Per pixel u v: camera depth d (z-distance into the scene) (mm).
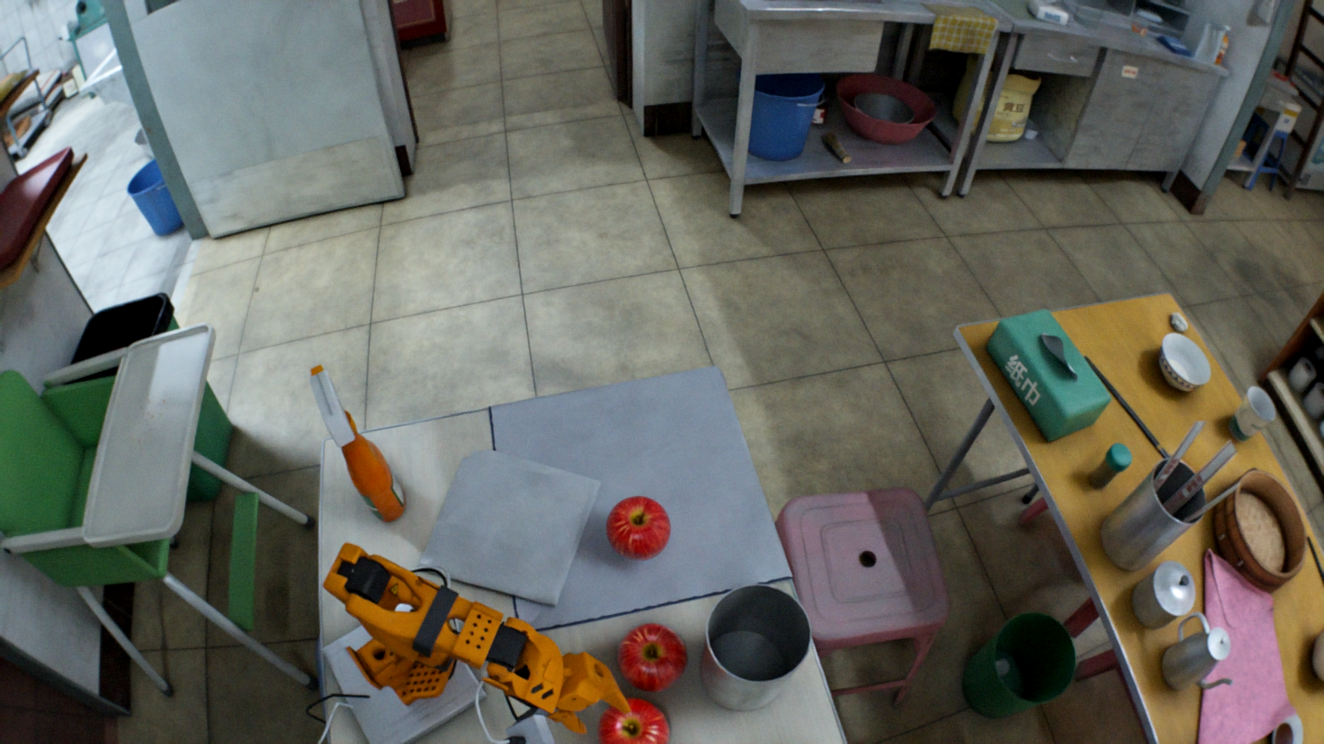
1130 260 2401
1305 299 2416
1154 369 1077
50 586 1024
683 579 833
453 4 3666
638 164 2551
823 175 2297
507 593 811
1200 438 986
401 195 2388
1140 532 783
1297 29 2329
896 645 1493
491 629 553
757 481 918
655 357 1980
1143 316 1160
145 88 1705
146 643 1336
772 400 1903
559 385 1907
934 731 1365
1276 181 3166
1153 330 1139
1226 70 2120
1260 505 881
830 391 1930
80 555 816
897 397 1926
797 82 2271
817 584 1118
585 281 2156
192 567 1491
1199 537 869
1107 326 1134
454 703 706
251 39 1708
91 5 2922
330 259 2208
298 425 1788
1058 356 966
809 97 2078
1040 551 1638
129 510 794
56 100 3503
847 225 2378
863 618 1082
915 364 2003
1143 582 799
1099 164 2515
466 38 3310
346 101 2017
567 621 793
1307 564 824
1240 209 2823
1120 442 976
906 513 1202
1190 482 767
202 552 1522
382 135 2165
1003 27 1878
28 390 865
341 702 705
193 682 1302
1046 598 1557
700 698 744
